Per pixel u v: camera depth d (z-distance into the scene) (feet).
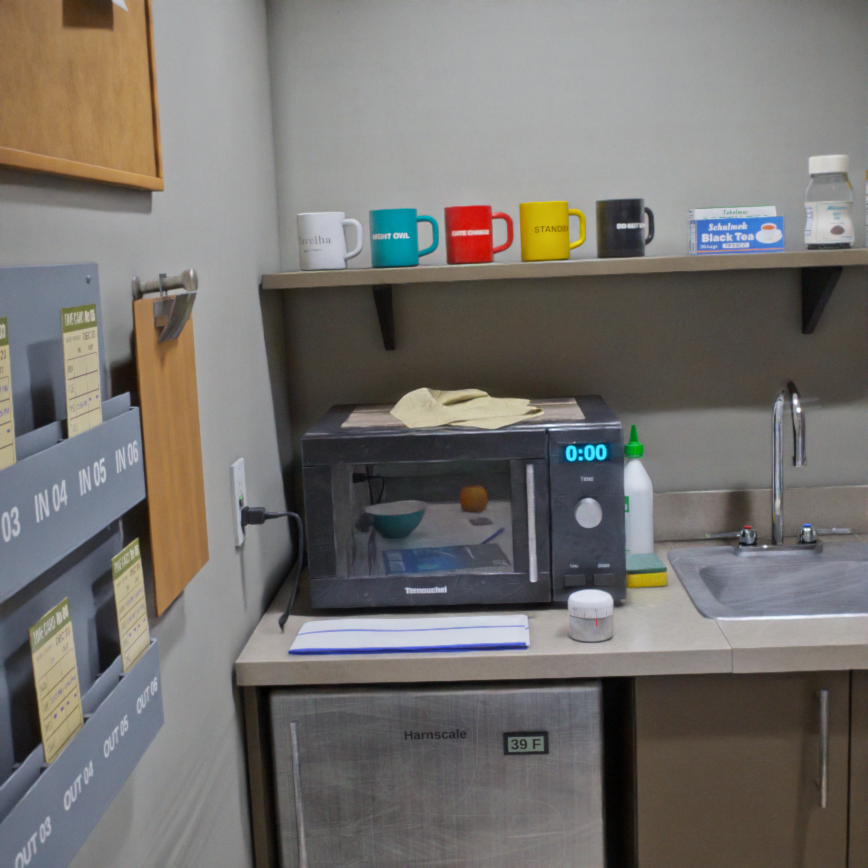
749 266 6.341
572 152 7.067
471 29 6.991
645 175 7.067
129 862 3.916
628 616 5.892
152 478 4.006
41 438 3.085
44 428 3.108
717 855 5.649
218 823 5.145
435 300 7.230
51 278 3.395
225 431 5.578
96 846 3.609
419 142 7.099
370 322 7.267
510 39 6.989
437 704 5.654
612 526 5.956
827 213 6.464
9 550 2.789
